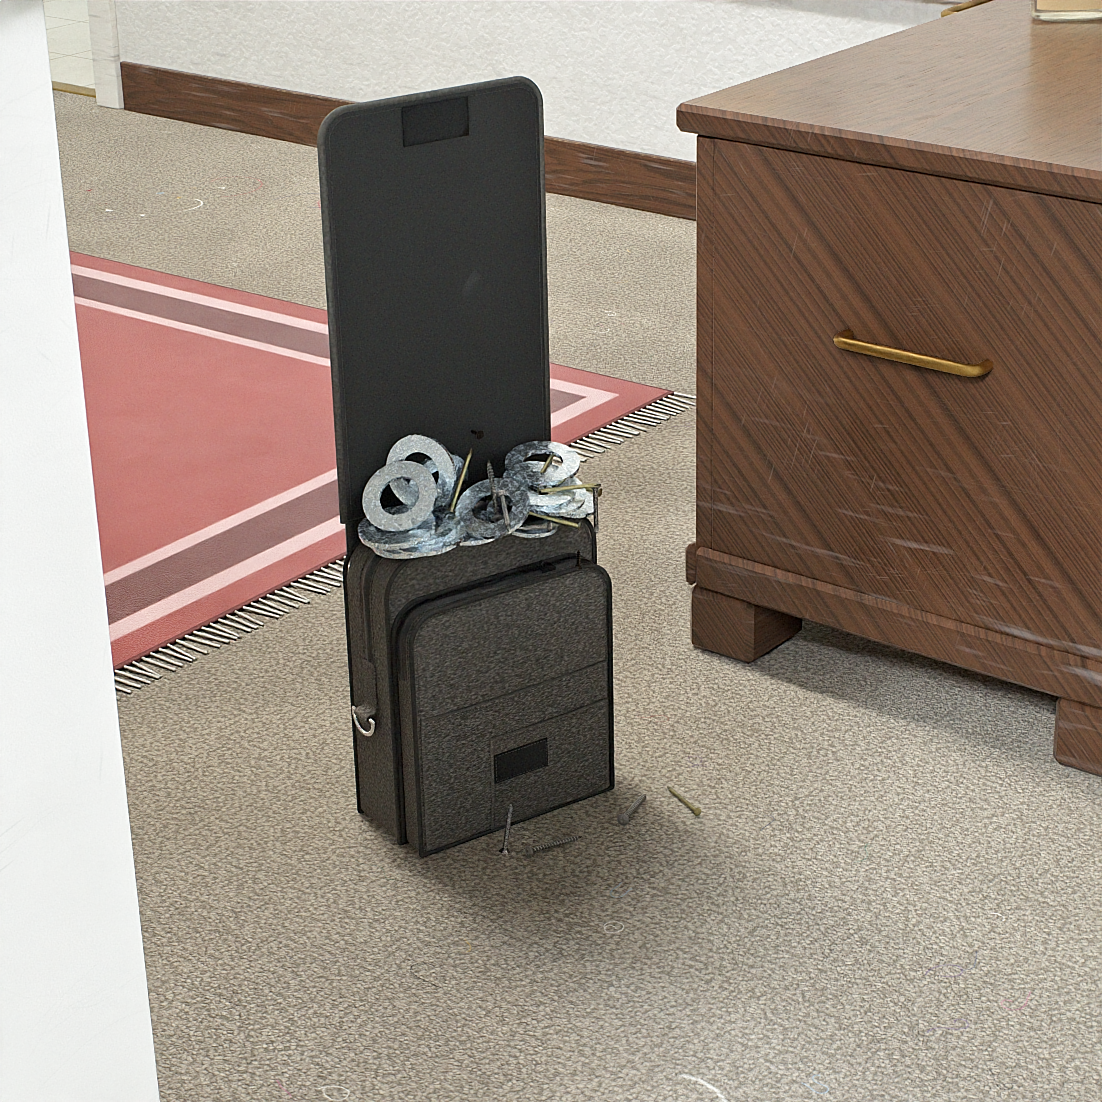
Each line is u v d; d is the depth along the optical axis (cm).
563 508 185.7
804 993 170.0
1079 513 190.1
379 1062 163.6
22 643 80.0
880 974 172.0
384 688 185.2
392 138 175.2
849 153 191.5
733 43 334.9
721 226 203.1
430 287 181.3
